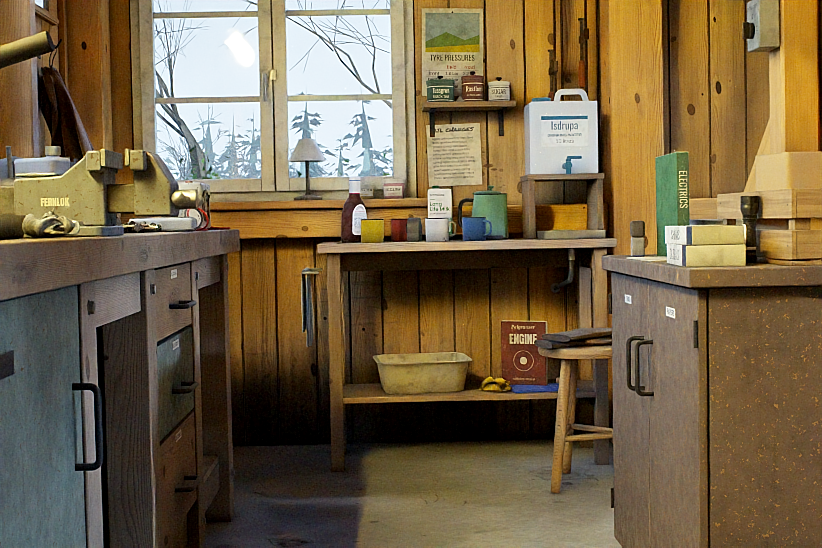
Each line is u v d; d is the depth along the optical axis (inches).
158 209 72.34
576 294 182.21
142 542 90.16
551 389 164.64
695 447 84.42
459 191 181.05
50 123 160.38
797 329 83.33
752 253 89.28
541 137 167.34
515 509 138.83
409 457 170.69
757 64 181.54
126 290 84.37
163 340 98.84
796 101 115.88
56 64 170.03
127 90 179.03
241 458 172.24
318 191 180.28
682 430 88.01
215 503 135.29
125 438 89.79
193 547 112.46
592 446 175.11
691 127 181.71
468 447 177.33
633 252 109.09
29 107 137.19
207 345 134.52
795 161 92.85
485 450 174.76
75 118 157.89
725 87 181.55
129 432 89.78
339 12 178.78
